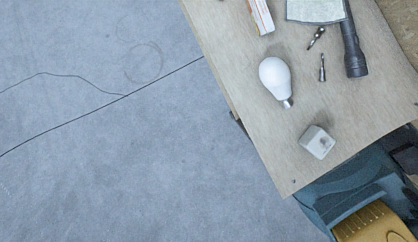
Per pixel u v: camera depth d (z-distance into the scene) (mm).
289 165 463
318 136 435
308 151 448
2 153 1202
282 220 1143
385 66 517
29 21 1388
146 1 1434
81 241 1119
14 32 1368
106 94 1296
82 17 1402
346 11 516
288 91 467
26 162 1190
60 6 1417
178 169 1204
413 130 606
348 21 511
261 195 1170
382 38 534
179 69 1337
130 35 1381
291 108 494
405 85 506
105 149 1219
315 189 589
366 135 478
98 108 1276
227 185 1184
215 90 1312
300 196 621
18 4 1414
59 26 1386
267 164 464
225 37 529
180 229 1125
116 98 1292
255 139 477
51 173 1177
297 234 1135
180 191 1172
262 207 1155
